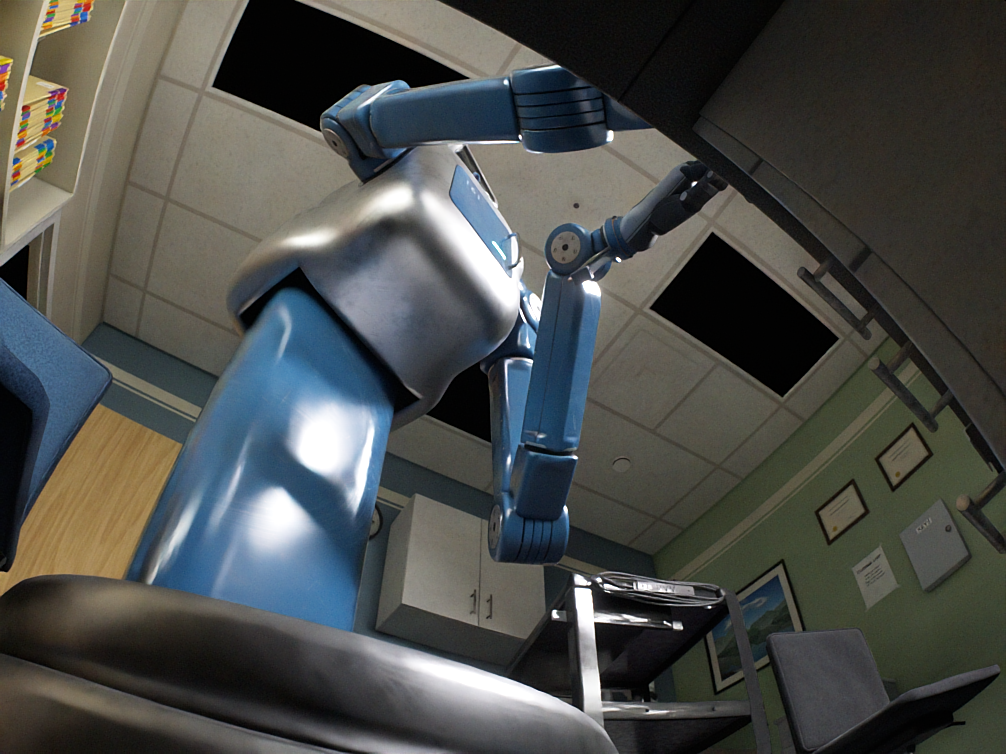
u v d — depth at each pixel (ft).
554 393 2.721
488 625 8.798
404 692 0.737
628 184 8.184
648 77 1.525
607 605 5.112
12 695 0.471
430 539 9.435
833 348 9.938
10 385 1.118
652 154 7.854
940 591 6.743
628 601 5.204
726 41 1.420
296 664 0.699
